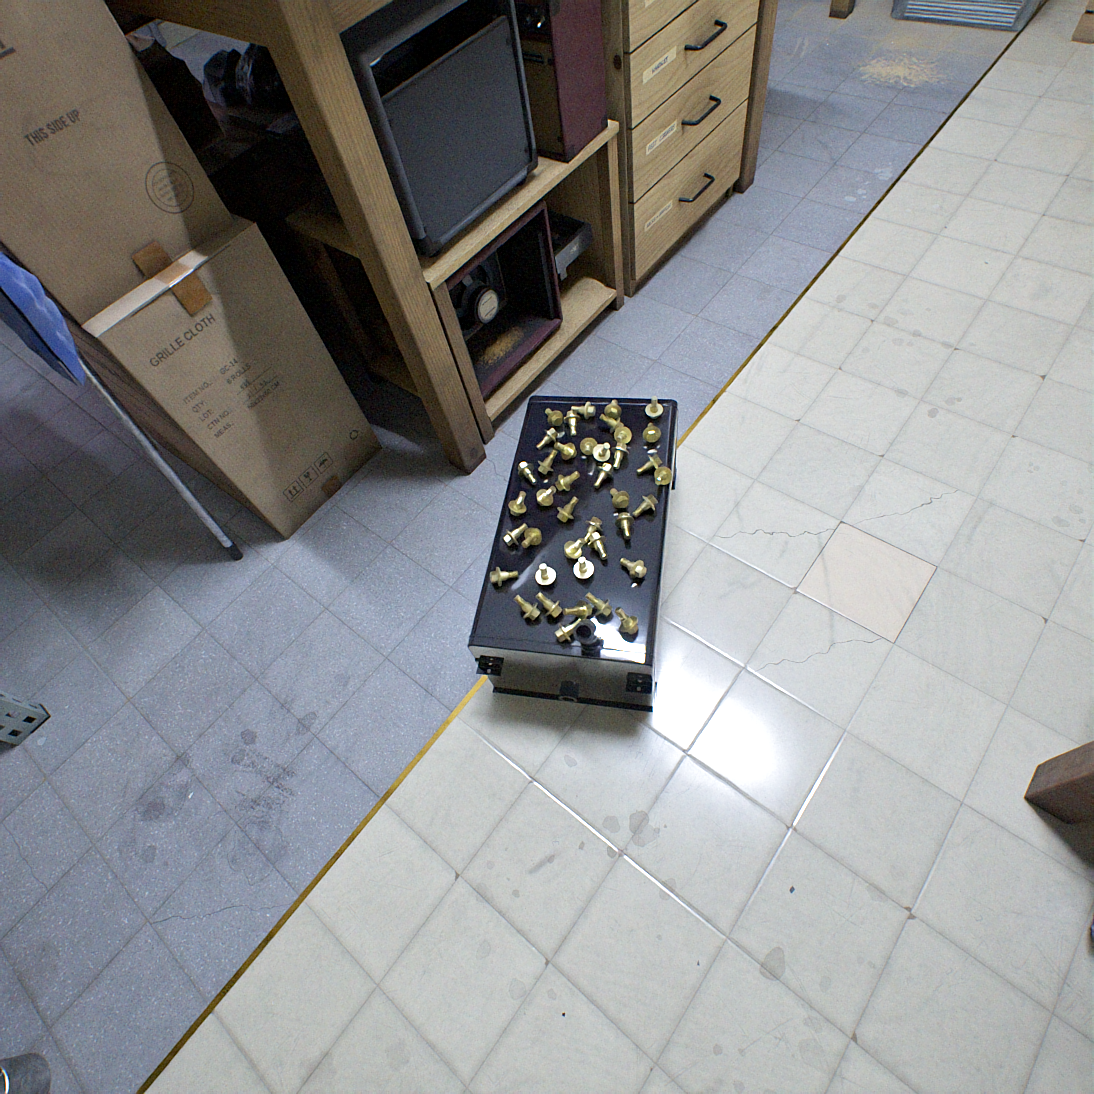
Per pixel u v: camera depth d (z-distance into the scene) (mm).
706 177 1718
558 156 1302
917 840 1009
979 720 1087
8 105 819
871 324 1593
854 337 1578
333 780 1185
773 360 1575
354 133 887
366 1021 985
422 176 1078
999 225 1715
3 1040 1038
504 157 1200
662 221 1667
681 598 1279
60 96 852
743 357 1594
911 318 1585
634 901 1019
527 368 1578
